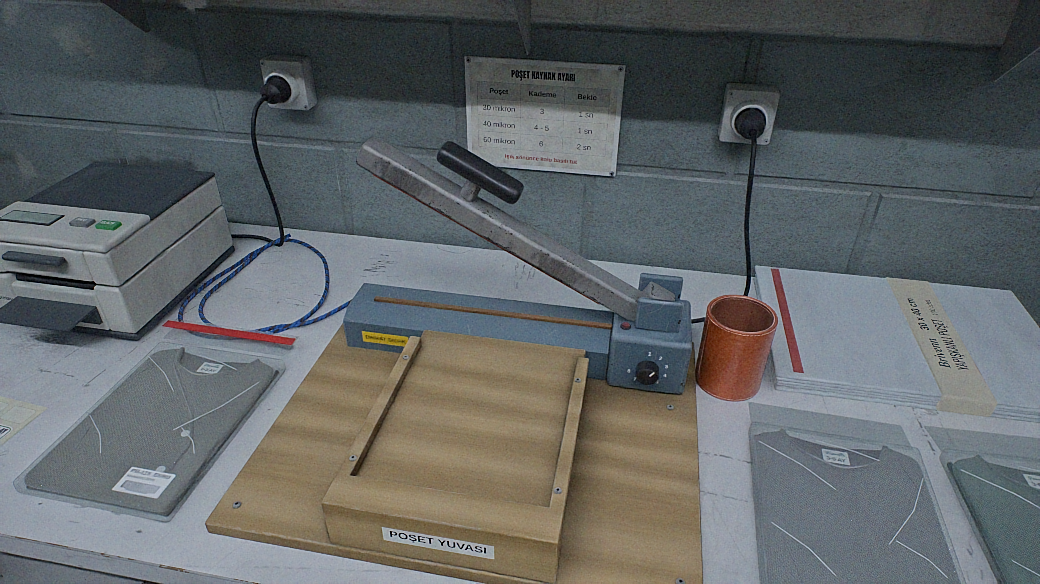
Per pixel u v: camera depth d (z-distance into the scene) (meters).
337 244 1.107
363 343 0.852
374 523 0.589
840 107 0.893
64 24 1.044
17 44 1.079
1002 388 0.791
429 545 0.590
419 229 1.123
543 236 0.771
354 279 1.020
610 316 0.832
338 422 0.747
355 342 0.854
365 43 0.969
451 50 0.952
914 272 0.998
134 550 0.630
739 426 0.769
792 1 0.837
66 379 0.827
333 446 0.718
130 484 0.668
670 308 0.746
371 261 1.063
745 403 0.800
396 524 0.583
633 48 0.903
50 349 0.876
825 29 0.847
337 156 1.081
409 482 0.622
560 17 0.901
